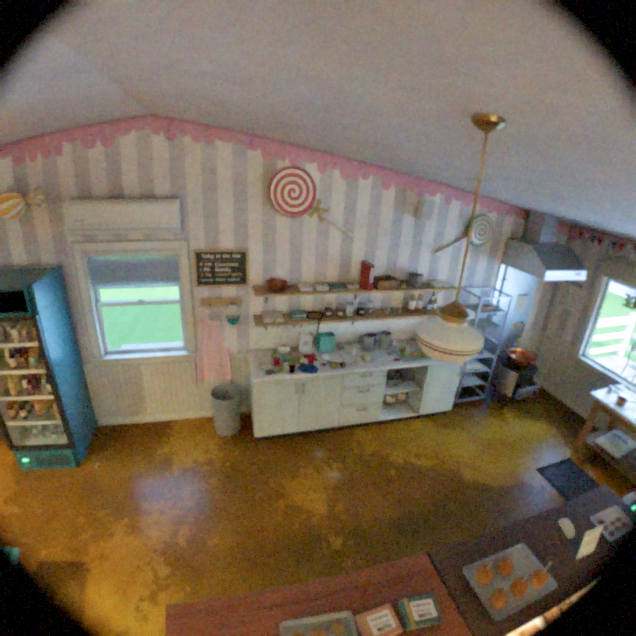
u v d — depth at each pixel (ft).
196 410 13.756
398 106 4.376
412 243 13.414
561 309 15.912
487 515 10.093
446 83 3.169
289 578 8.214
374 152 9.067
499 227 14.151
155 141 10.001
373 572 4.738
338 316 13.049
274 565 8.521
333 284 12.824
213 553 8.696
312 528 9.635
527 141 4.329
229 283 12.137
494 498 10.705
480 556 4.942
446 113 4.148
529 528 5.368
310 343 13.249
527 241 14.055
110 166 9.925
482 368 15.406
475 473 11.749
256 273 12.313
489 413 15.034
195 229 11.255
